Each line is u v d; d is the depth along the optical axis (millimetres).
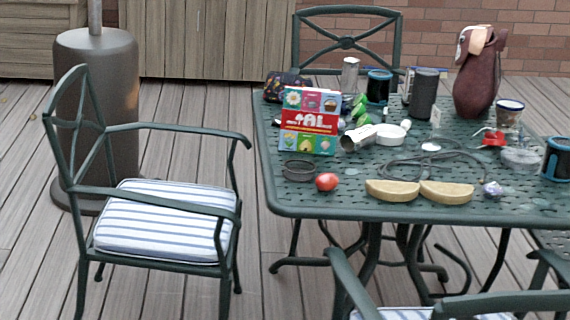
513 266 2900
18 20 4632
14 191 3481
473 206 1908
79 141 3179
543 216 1857
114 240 2231
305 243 3058
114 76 3070
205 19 4611
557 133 4094
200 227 2285
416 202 1927
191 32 4637
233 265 2679
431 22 4923
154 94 4673
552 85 4810
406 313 1899
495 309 1262
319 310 2647
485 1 4825
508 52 4935
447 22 4909
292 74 2532
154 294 2737
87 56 3018
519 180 2042
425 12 4902
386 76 2516
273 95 2563
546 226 1839
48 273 2863
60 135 3252
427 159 2164
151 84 4845
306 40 5079
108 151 2566
